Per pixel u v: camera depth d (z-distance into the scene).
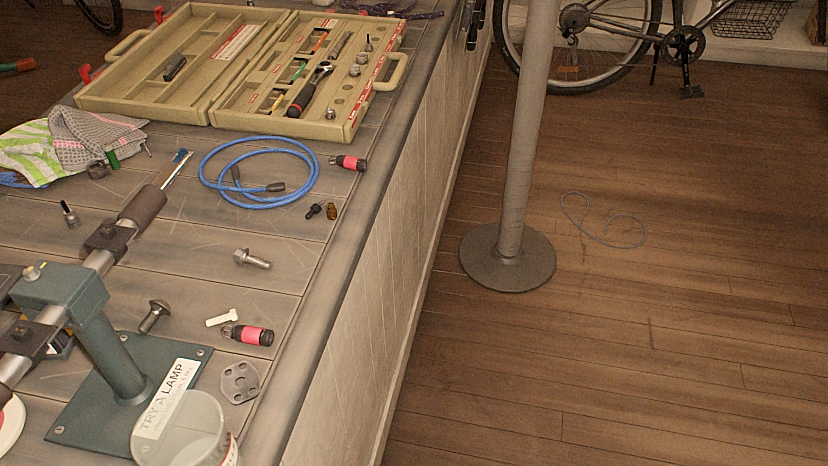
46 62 3.079
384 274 1.262
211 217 0.885
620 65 2.609
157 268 0.810
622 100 2.749
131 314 0.753
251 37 1.289
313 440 0.904
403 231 1.415
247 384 0.673
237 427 0.639
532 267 1.966
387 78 1.180
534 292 1.910
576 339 1.775
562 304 1.873
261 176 0.955
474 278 1.940
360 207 0.897
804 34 3.001
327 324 0.750
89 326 0.562
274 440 0.630
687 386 1.655
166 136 1.041
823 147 2.466
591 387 1.656
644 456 1.510
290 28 1.290
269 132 1.031
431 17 1.381
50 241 0.851
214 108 1.036
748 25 3.072
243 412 0.652
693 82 2.861
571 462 1.501
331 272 0.801
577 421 1.582
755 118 2.628
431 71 1.245
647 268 1.981
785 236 2.085
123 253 0.593
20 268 0.786
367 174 0.956
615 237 2.090
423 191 1.637
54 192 0.931
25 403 0.662
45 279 0.537
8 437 0.623
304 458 0.870
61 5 3.608
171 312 0.754
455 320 1.832
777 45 2.917
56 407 0.658
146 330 0.717
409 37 1.311
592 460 1.504
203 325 0.739
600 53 3.086
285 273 0.801
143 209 0.620
